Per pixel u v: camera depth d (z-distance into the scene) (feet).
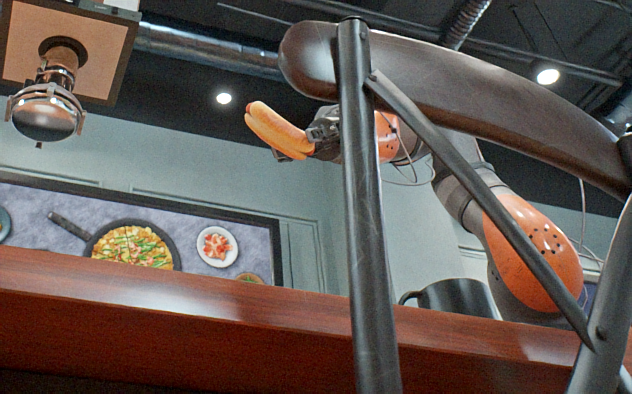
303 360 2.035
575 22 12.641
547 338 2.166
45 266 1.801
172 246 9.556
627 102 11.128
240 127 12.051
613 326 1.578
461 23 10.014
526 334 2.151
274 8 12.288
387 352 1.370
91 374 2.079
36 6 3.963
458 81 1.989
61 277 1.793
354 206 1.574
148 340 1.925
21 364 2.021
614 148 2.268
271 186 11.264
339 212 10.838
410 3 11.189
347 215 1.581
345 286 10.009
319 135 3.309
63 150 10.440
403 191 10.025
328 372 2.099
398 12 11.317
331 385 2.169
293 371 2.089
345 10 11.111
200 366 2.052
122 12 4.072
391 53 1.969
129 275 1.860
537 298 3.889
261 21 12.495
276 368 2.072
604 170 2.094
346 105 1.748
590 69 11.088
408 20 10.336
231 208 10.605
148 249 9.398
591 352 1.504
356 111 1.723
